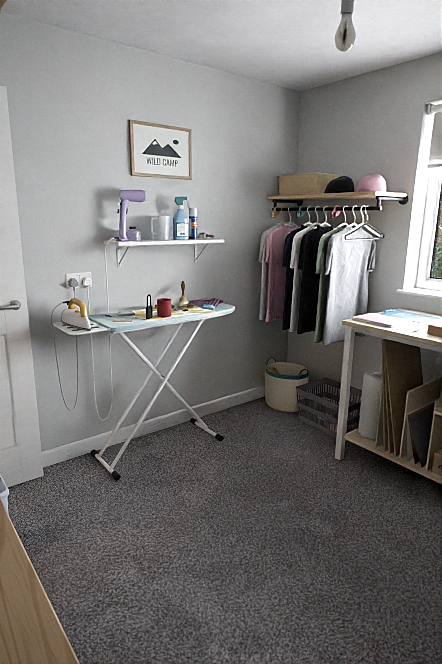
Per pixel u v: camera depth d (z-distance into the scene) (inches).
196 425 123.73
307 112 127.73
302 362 143.14
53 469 101.44
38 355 96.92
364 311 117.23
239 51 98.35
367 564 74.64
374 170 113.78
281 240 123.14
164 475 99.60
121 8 78.64
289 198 121.83
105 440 110.90
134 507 88.52
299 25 84.74
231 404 135.78
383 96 109.10
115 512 86.96
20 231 89.72
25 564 12.19
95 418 108.57
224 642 60.67
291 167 132.43
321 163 126.39
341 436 104.48
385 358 94.52
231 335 130.89
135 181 102.82
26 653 9.71
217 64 106.87
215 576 71.73
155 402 118.72
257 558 75.69
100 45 92.14
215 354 128.49
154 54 99.64
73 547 77.73
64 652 9.74
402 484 97.24
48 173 90.82
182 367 122.01
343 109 118.36
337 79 117.32
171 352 118.72
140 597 67.67
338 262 107.36
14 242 85.02
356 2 75.48
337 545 78.90
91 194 97.11
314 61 104.07
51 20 83.80
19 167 87.30
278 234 122.13
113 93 95.73
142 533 81.34
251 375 139.48
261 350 140.04
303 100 128.24
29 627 10.33
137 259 107.08
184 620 63.86
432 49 95.92
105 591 68.70
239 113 117.02
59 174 92.18
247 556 76.10
